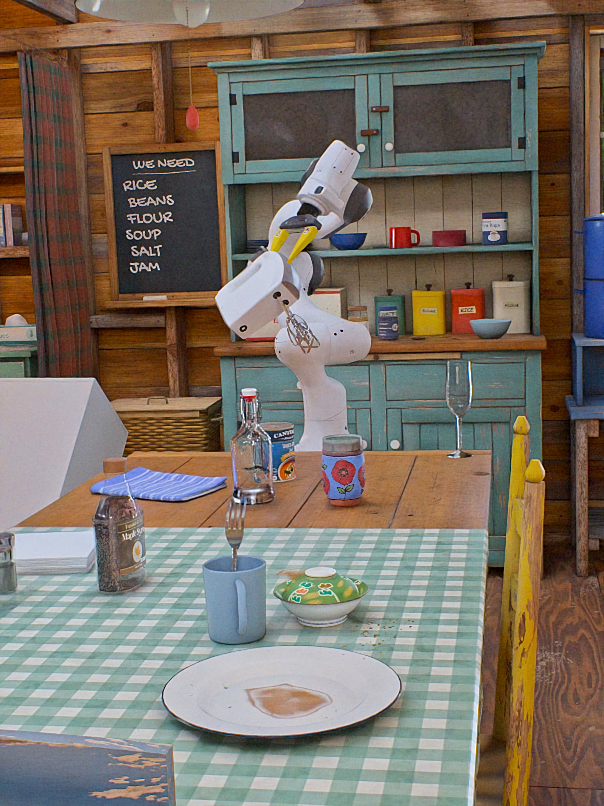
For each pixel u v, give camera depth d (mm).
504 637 1897
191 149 4723
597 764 2815
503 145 4252
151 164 4770
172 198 4777
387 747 1196
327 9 4536
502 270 4761
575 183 4522
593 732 2991
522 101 4212
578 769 2792
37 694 1371
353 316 4455
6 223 4938
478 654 1448
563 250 4711
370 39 4716
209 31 4621
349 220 2975
